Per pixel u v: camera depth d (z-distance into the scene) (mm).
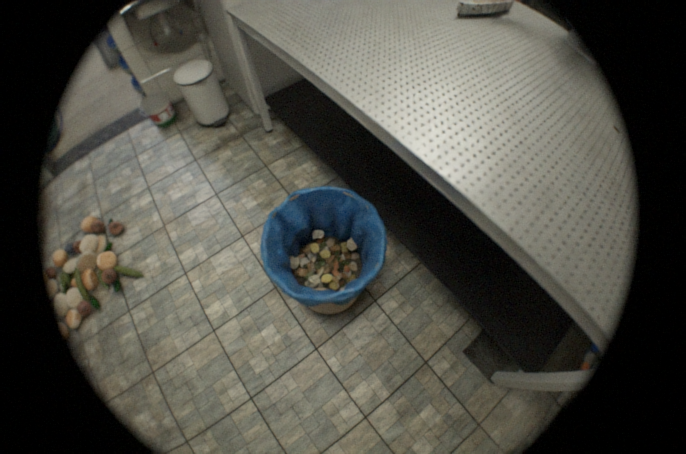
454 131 664
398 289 1217
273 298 1201
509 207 553
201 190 1497
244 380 1034
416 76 780
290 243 942
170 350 1083
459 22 978
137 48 1455
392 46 867
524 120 691
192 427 936
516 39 930
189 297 1200
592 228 526
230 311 1172
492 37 925
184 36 1597
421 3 1064
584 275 479
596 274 474
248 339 1114
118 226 1329
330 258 1014
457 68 806
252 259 1293
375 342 1108
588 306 444
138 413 942
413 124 676
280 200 1458
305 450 910
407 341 1107
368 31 921
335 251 1045
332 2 1059
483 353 1072
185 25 1550
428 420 956
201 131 1734
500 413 951
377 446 916
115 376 1011
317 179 1526
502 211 549
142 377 1020
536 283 985
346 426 953
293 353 1088
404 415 969
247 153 1628
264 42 971
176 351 1082
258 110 1716
